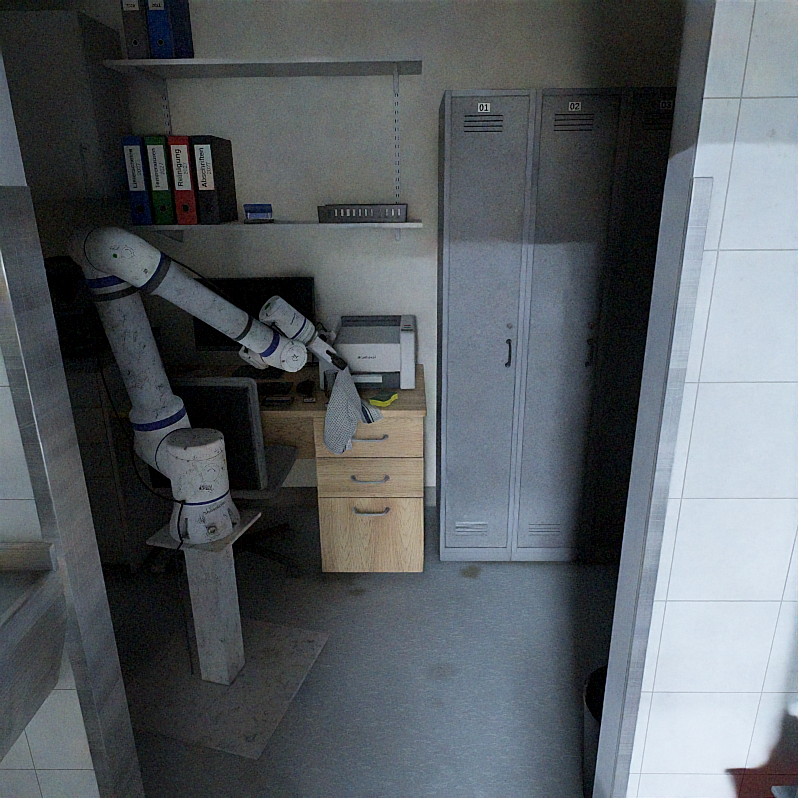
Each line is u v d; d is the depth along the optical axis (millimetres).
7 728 994
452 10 2422
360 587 2471
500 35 2447
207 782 1661
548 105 2066
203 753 1747
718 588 1085
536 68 2481
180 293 1655
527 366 2354
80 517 1136
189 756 1738
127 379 1768
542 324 2301
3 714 963
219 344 2666
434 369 2885
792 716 1171
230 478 2209
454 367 2359
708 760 1209
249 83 2516
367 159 2600
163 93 2504
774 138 854
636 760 1212
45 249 2741
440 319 2459
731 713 1171
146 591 2461
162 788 1646
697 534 1051
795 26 811
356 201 2654
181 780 1668
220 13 2439
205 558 1829
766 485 1020
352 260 2733
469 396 2395
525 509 2545
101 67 2318
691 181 877
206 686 1968
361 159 2601
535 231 2196
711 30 817
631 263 2225
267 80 2512
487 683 1983
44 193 2346
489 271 2242
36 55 2198
